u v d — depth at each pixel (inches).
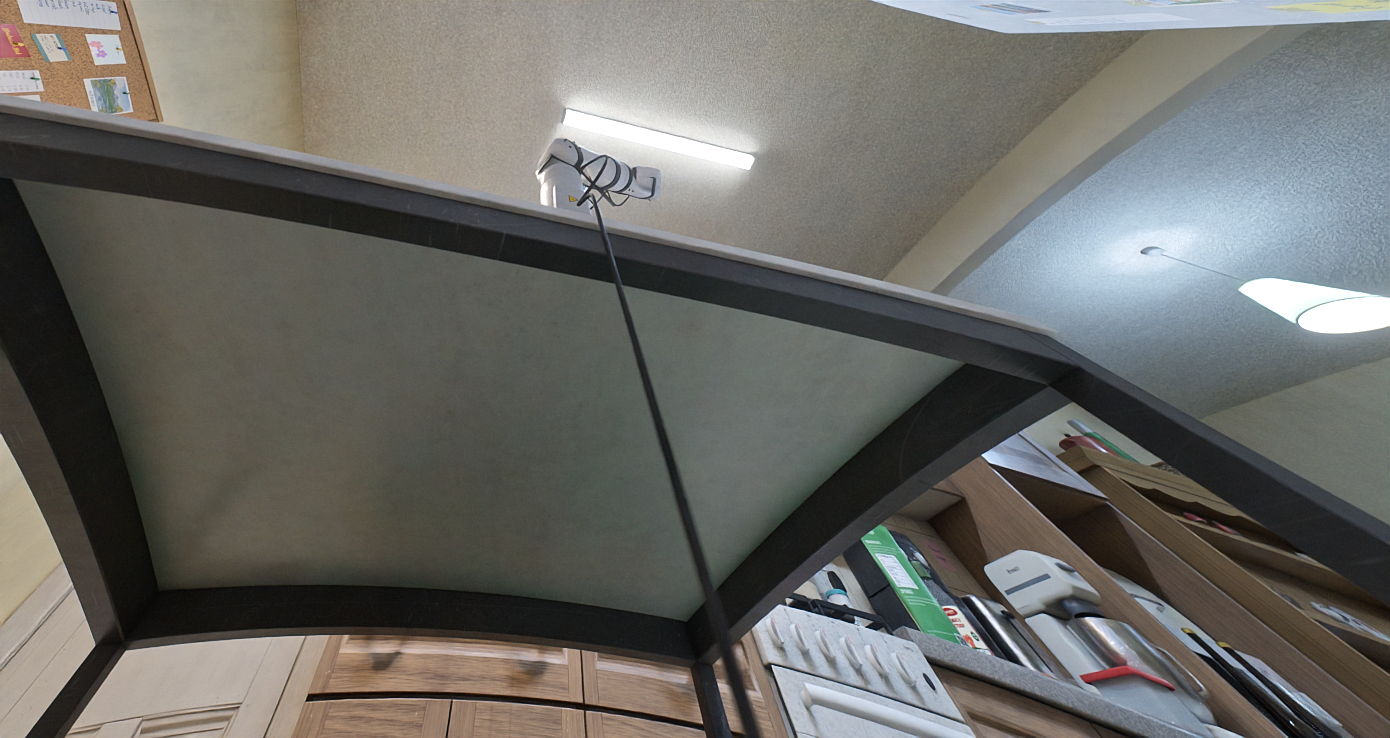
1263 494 14.17
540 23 76.79
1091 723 45.56
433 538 29.24
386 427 22.97
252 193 13.25
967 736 38.70
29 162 12.65
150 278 17.35
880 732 38.03
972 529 71.55
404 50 79.25
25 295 16.36
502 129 87.58
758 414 22.37
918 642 44.48
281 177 13.82
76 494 21.38
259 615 30.23
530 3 75.04
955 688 43.21
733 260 16.95
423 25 76.95
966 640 50.19
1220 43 72.90
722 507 27.17
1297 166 91.59
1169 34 77.02
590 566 31.42
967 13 44.25
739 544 29.40
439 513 27.66
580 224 16.16
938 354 16.98
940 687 42.12
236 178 13.09
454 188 15.76
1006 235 89.52
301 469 24.75
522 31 77.50
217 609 30.21
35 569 46.96
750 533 28.64
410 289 17.88
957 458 20.31
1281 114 86.52
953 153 90.53
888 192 95.52
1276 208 96.19
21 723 40.52
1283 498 13.97
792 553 26.76
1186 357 118.08
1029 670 46.48
